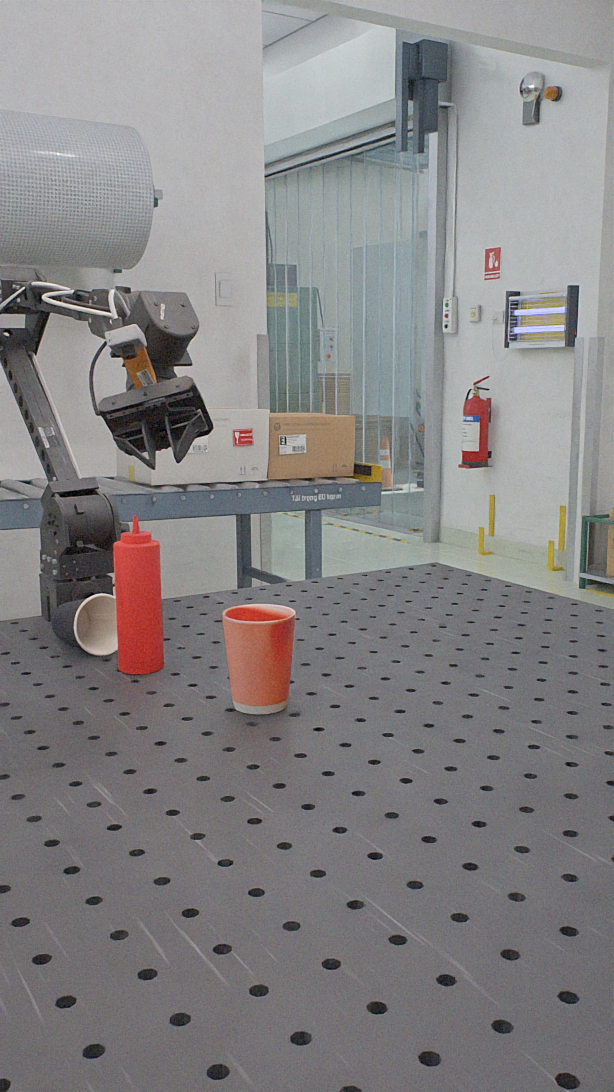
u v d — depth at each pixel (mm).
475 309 5651
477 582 1698
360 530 6607
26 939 656
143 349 1112
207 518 3769
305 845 779
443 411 6018
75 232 2888
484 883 721
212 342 3669
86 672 1220
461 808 842
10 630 1416
